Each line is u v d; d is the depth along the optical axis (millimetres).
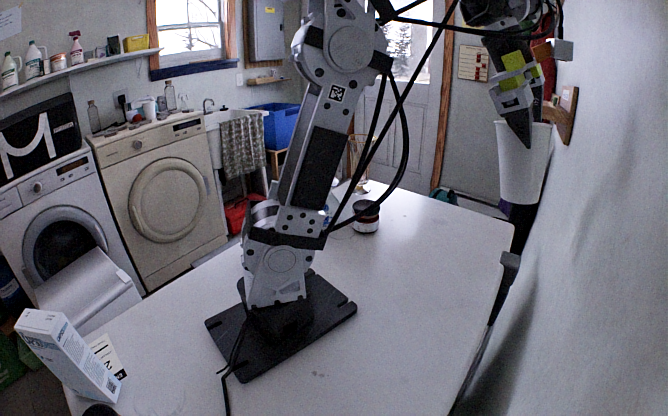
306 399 304
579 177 387
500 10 256
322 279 483
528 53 273
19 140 696
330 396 308
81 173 1014
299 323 380
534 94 341
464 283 480
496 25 267
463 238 604
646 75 136
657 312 87
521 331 478
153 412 256
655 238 113
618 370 105
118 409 244
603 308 168
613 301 153
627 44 172
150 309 411
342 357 360
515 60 250
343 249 576
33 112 744
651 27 107
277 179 2410
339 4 273
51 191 893
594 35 319
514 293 829
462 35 1799
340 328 405
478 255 549
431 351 363
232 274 504
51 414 662
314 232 312
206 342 369
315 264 535
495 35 208
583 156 381
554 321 296
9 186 686
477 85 1913
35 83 864
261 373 330
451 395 301
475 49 1780
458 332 388
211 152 1775
